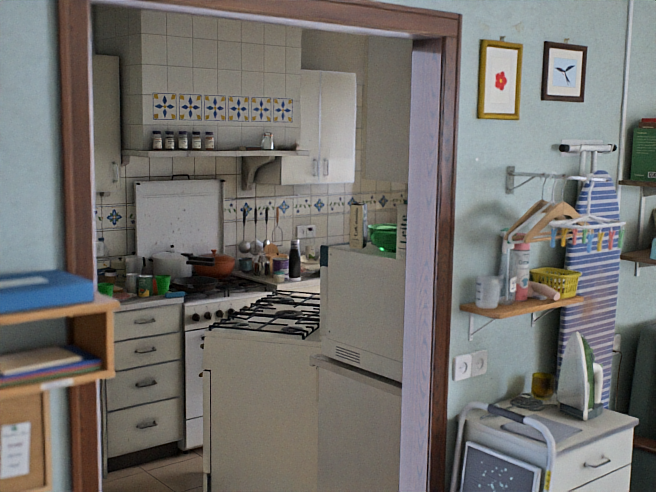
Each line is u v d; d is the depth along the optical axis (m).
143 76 4.131
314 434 3.573
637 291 3.421
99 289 4.118
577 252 2.944
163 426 4.409
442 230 2.595
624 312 3.376
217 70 4.397
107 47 4.399
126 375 4.232
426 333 2.655
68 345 1.849
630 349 3.441
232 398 3.663
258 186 5.317
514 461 2.544
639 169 3.196
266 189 5.360
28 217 1.772
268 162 5.016
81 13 1.779
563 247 3.046
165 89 4.217
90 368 1.713
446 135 2.554
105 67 4.218
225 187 5.159
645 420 3.296
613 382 3.387
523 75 2.779
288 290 4.839
